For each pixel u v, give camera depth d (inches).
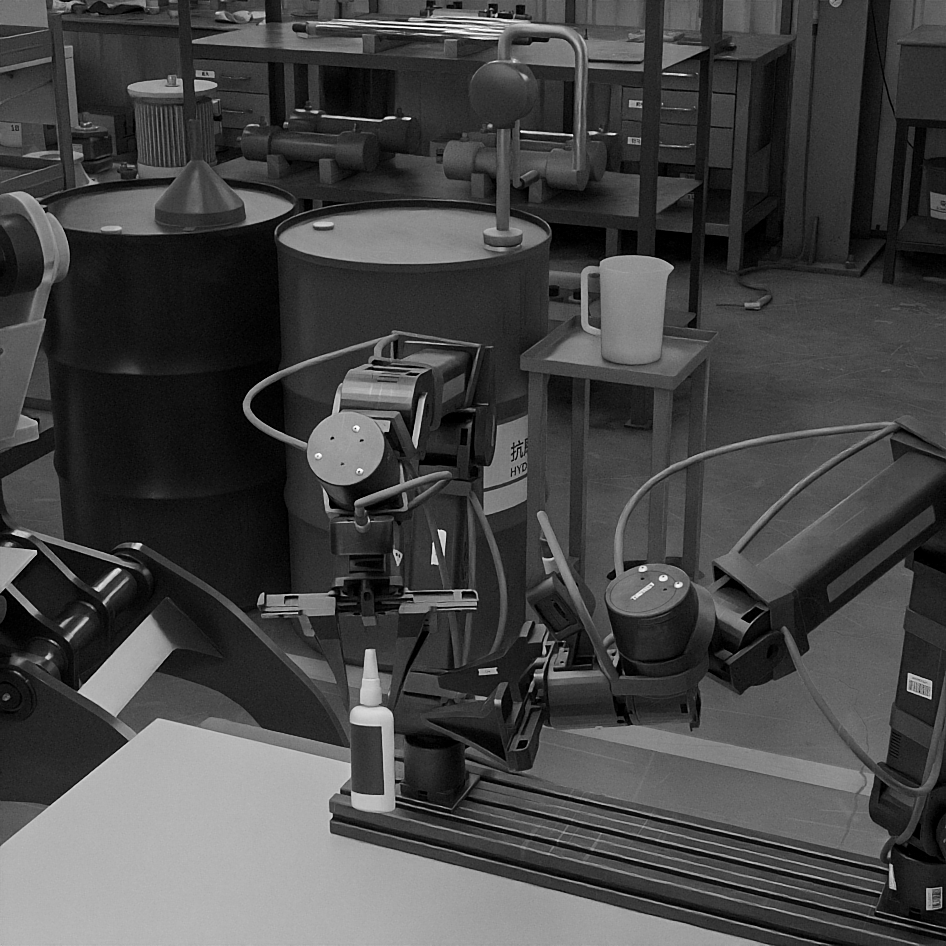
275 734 76.53
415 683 65.52
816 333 234.15
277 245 138.48
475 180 199.14
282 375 62.47
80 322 144.27
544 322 141.17
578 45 130.22
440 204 151.70
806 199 263.56
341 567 53.71
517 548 144.17
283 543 155.69
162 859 67.35
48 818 70.03
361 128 217.24
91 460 148.79
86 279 142.37
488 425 65.13
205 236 140.72
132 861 67.22
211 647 104.80
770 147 282.61
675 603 47.69
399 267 131.04
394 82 304.36
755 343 229.86
